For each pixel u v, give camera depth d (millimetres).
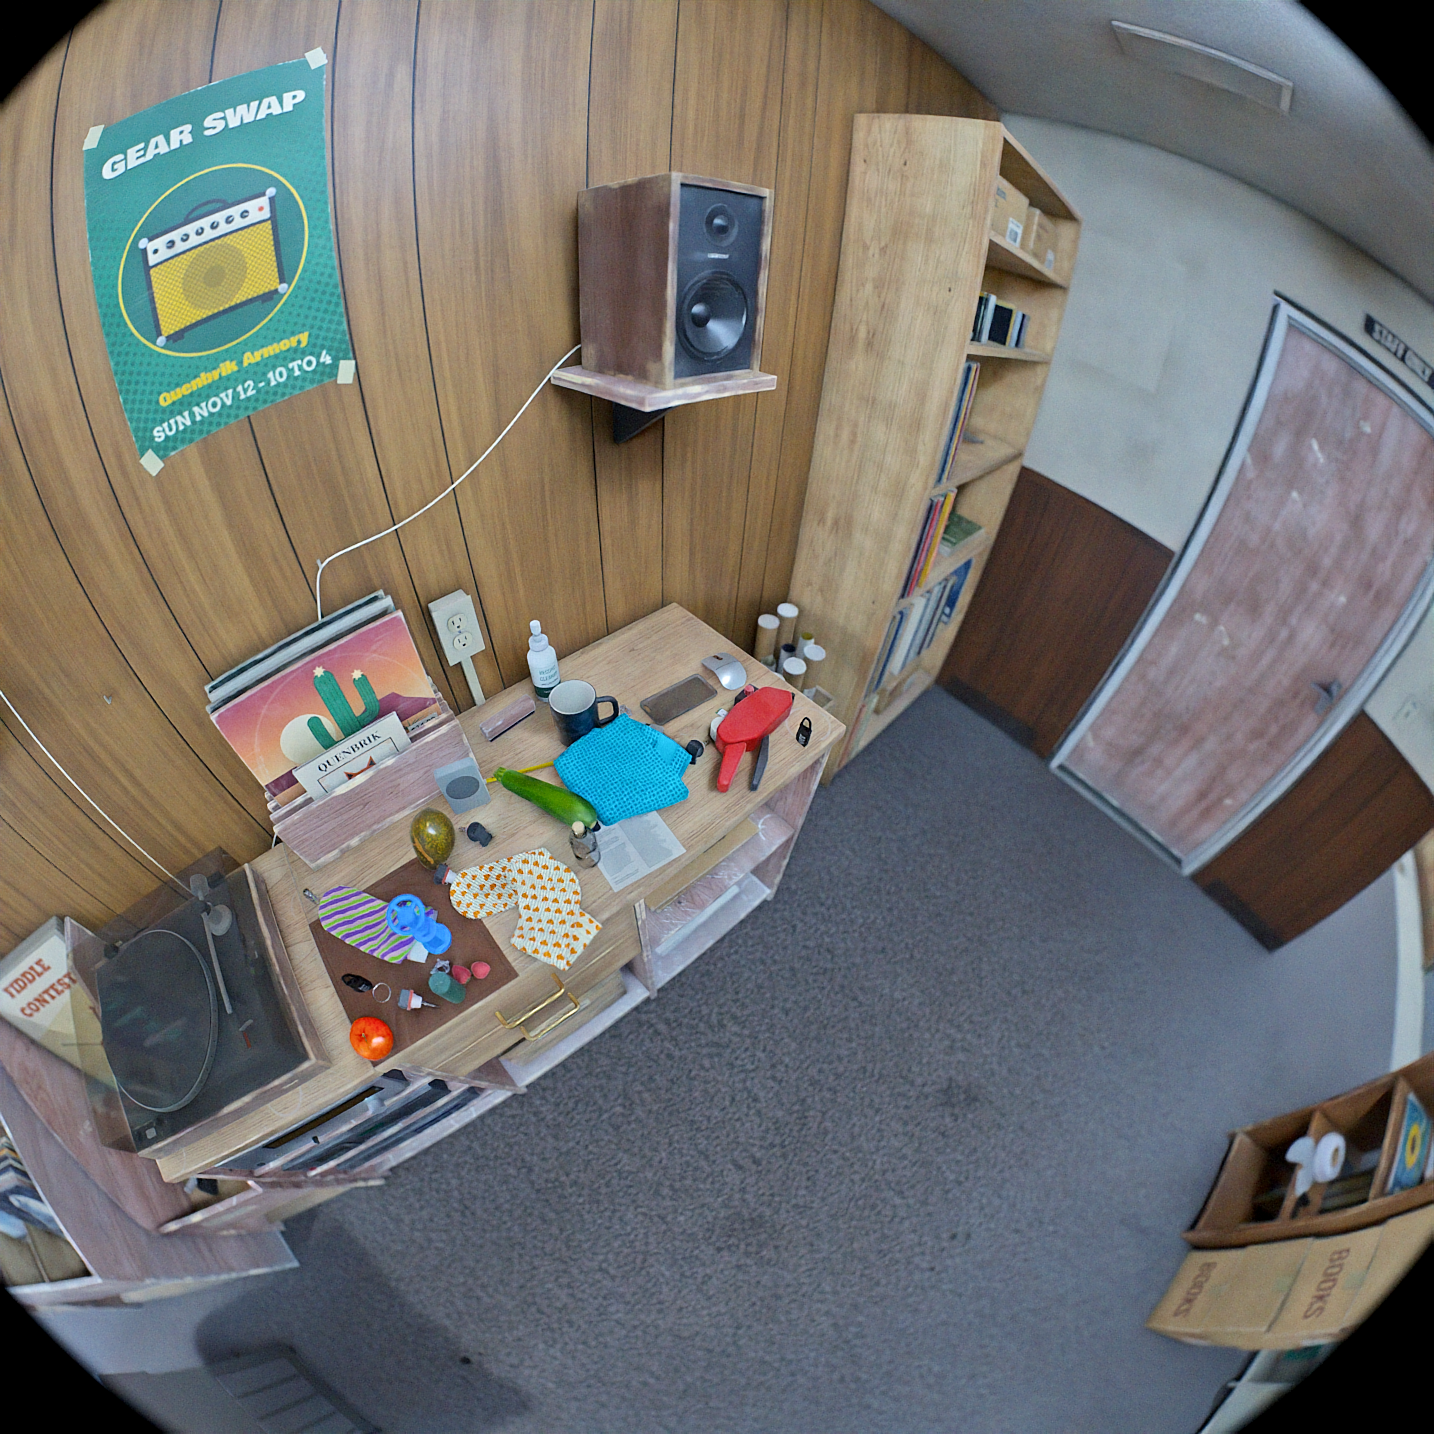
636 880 753
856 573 1343
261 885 633
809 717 993
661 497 1011
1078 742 1887
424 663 843
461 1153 971
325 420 508
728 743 895
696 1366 562
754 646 1618
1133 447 1193
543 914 696
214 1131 348
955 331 817
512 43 283
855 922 1537
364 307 452
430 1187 878
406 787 767
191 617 495
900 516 1156
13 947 301
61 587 315
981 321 887
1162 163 551
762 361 958
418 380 567
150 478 365
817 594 1487
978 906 1562
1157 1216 650
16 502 215
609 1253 819
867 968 1429
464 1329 566
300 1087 459
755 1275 783
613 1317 672
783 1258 819
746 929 1520
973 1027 1272
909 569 1295
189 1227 319
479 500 748
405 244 430
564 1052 1171
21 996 286
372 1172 813
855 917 1549
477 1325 586
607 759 855
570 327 665
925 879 1640
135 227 167
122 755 471
